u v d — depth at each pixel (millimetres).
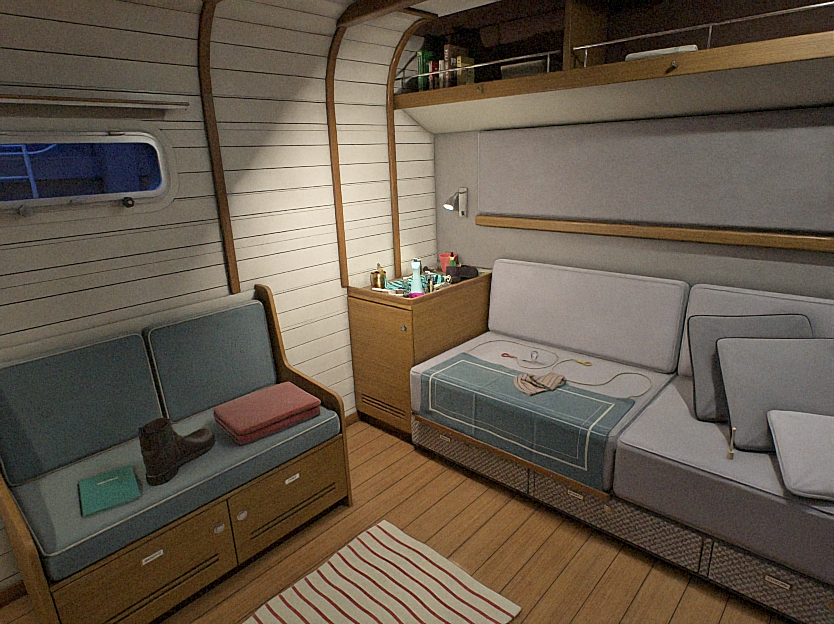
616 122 2224
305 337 2523
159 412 1943
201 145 1988
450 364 2442
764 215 1934
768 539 1511
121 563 1498
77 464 1751
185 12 1781
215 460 1743
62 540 1397
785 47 1559
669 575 1774
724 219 2028
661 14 2057
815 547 1432
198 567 1692
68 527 1447
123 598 1520
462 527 2040
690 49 1857
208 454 1781
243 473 1743
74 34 1606
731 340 1793
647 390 2100
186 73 1892
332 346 2663
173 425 1983
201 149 1991
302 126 2305
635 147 2182
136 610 1563
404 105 2622
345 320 2699
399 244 2874
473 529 2026
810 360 1696
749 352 1748
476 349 2618
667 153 2105
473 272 2843
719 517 1593
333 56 2288
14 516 1388
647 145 2148
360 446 2637
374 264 2785
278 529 1914
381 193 2732
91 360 1755
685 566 1721
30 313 1674
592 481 1869
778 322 1860
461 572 1808
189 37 1845
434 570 1827
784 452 1506
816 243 1842
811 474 1432
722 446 1701
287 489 1913
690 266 2196
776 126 1845
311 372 2590
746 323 1884
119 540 1470
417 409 2444
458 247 3031
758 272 2032
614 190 2288
